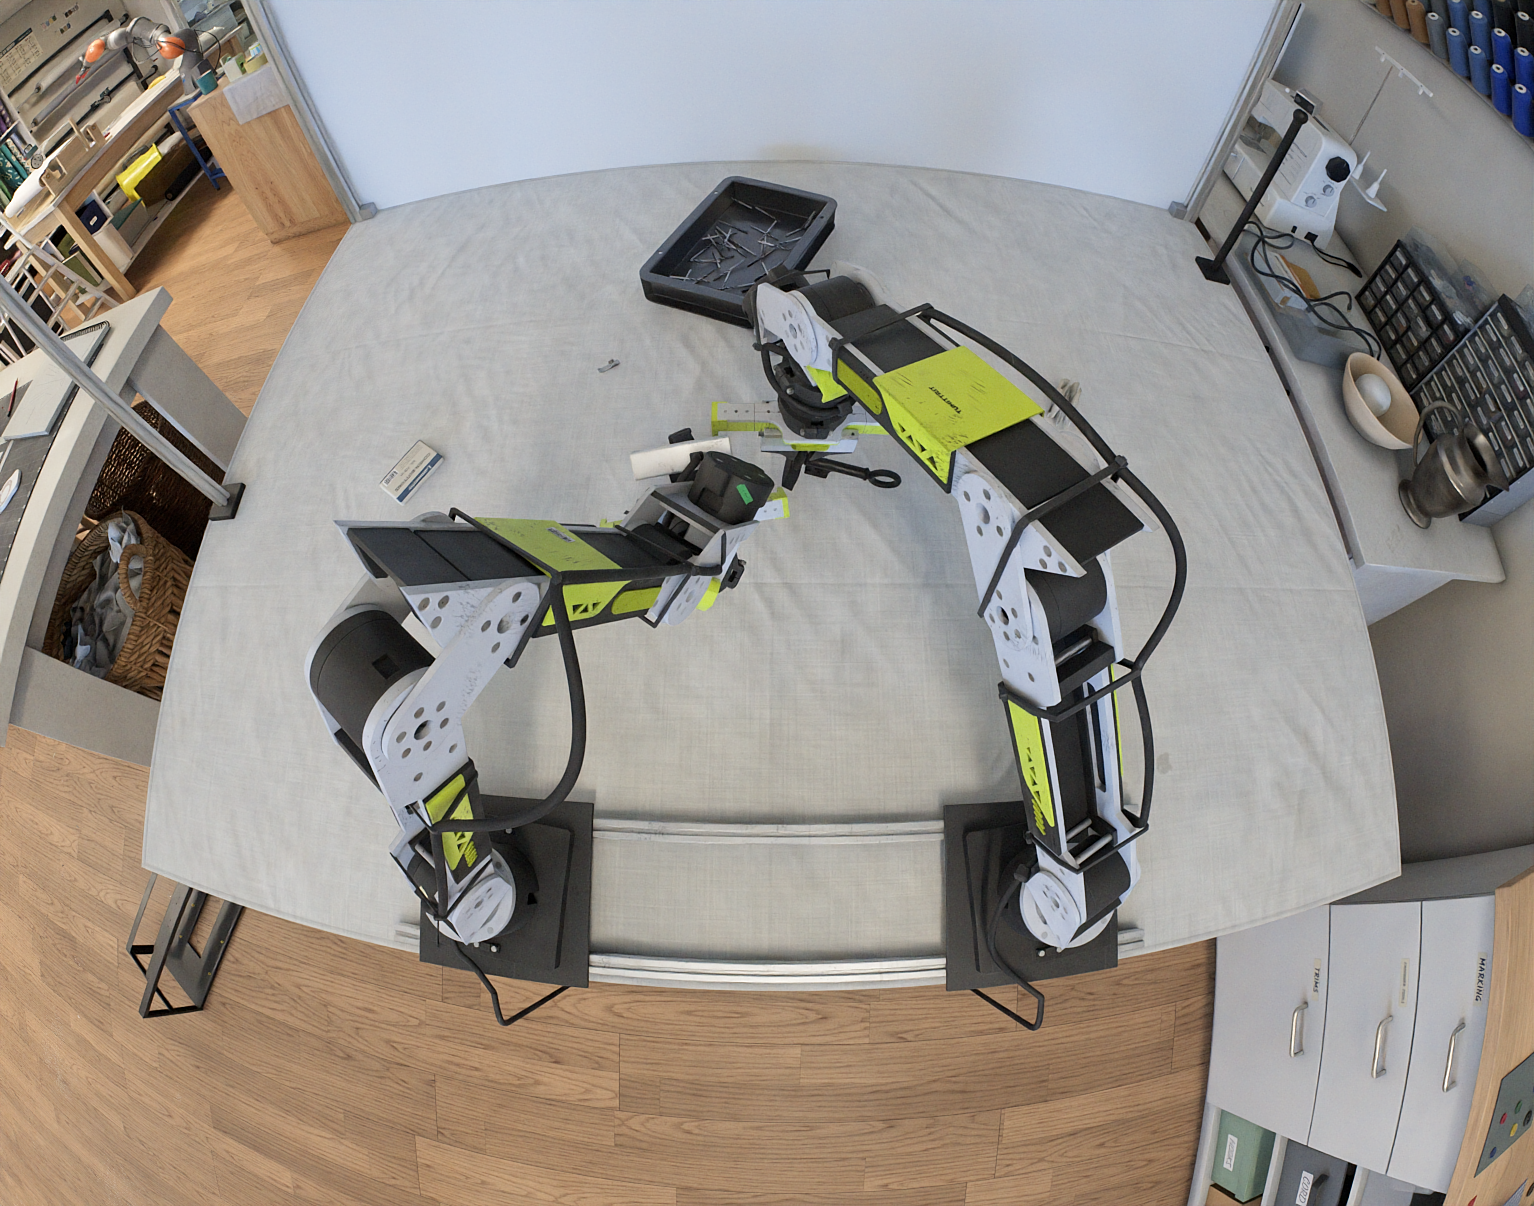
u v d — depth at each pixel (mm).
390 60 728
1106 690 346
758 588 712
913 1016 1170
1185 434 794
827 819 622
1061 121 882
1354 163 790
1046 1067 1105
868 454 775
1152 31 662
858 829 598
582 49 786
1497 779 705
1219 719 645
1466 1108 310
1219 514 746
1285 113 864
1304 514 749
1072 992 1168
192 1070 1006
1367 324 953
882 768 639
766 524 741
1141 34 674
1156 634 337
